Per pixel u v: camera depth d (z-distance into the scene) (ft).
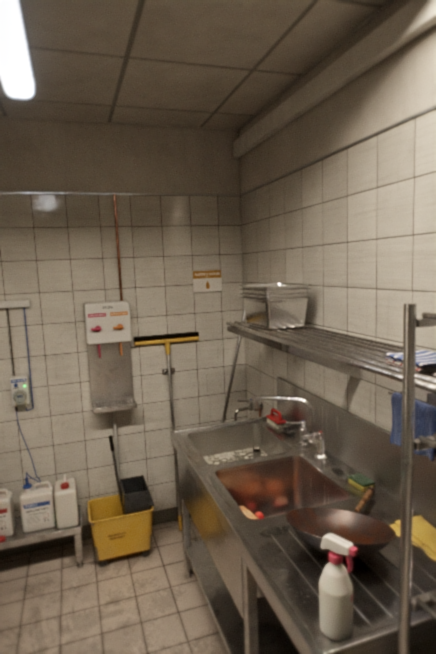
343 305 6.702
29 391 9.216
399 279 5.522
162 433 10.292
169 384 10.031
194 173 9.856
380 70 5.571
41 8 5.151
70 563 9.212
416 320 3.154
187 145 9.740
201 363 10.393
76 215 9.193
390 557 4.633
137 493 9.065
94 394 9.661
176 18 5.469
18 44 5.348
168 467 10.432
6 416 9.212
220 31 5.813
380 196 5.733
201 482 6.415
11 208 8.808
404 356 3.194
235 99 8.205
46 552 9.609
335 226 6.739
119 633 7.383
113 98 7.972
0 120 8.590
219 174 10.032
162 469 10.391
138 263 9.691
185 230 9.925
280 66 6.912
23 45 5.477
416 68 5.018
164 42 6.037
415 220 5.196
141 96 7.882
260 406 9.943
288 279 8.316
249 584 5.233
